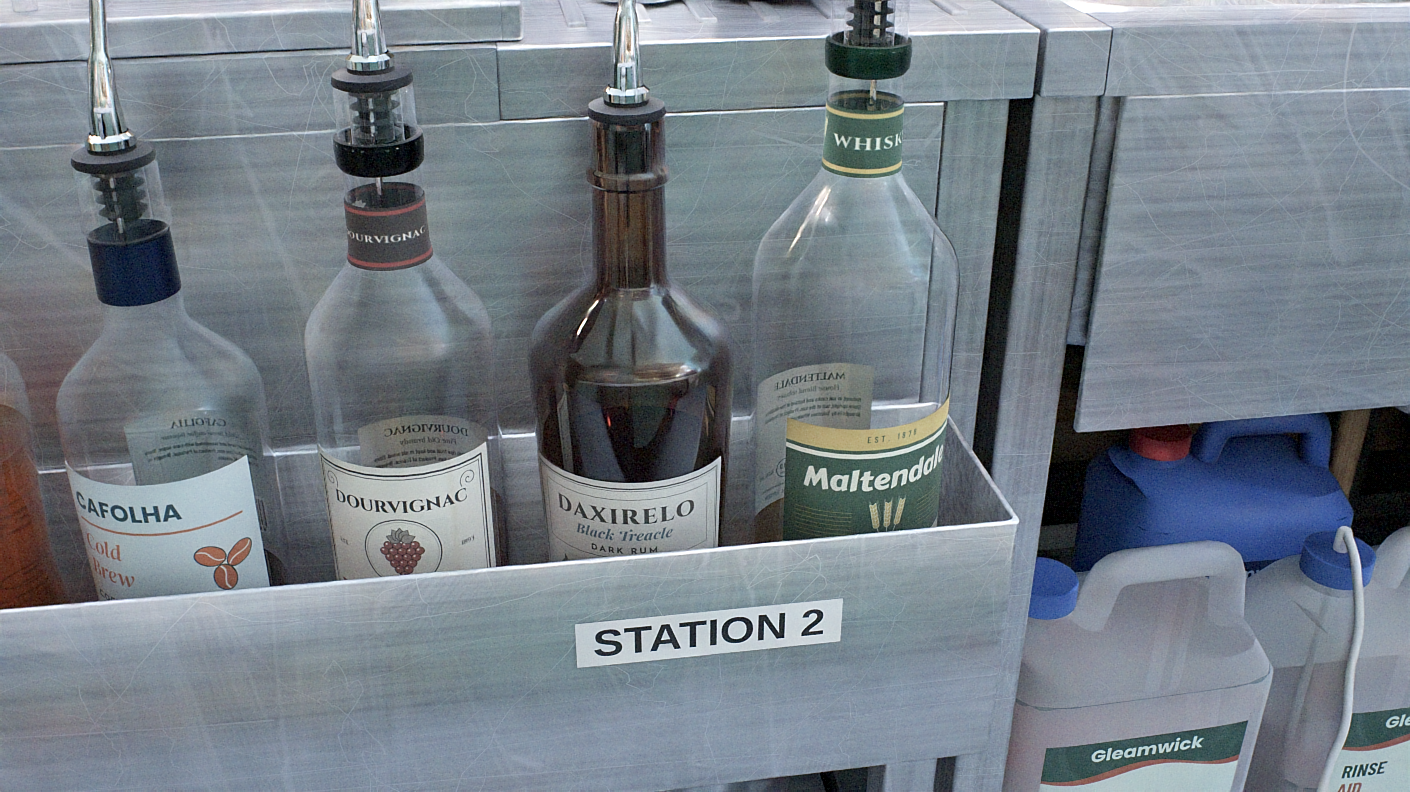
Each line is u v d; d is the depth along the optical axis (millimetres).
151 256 497
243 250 569
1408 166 643
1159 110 608
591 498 549
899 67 509
